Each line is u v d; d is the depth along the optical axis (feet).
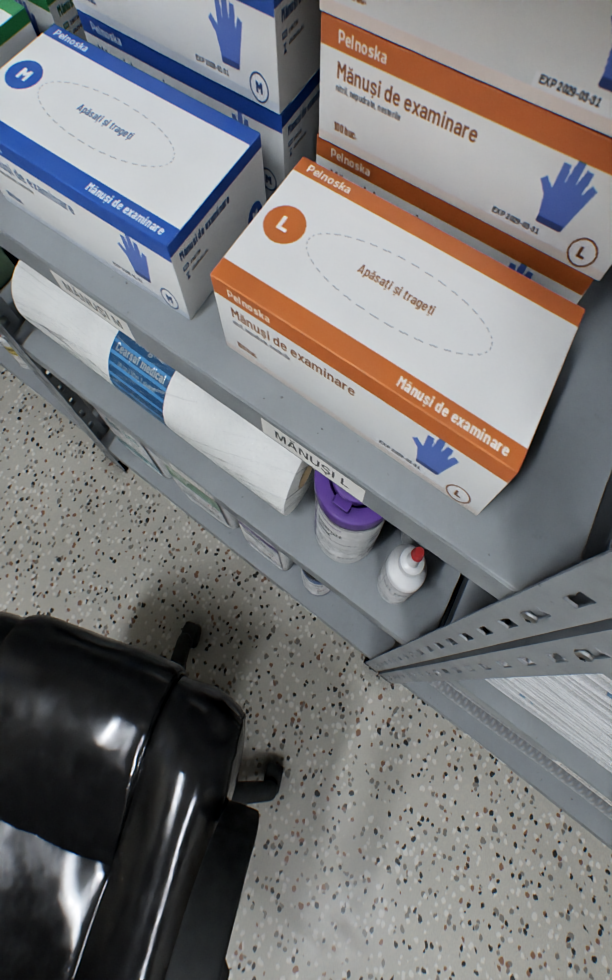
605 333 1.221
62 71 1.234
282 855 3.294
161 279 1.160
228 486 2.417
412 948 3.116
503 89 0.841
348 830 3.344
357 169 1.150
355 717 3.597
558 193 0.909
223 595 3.918
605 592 0.765
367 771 3.471
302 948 3.118
